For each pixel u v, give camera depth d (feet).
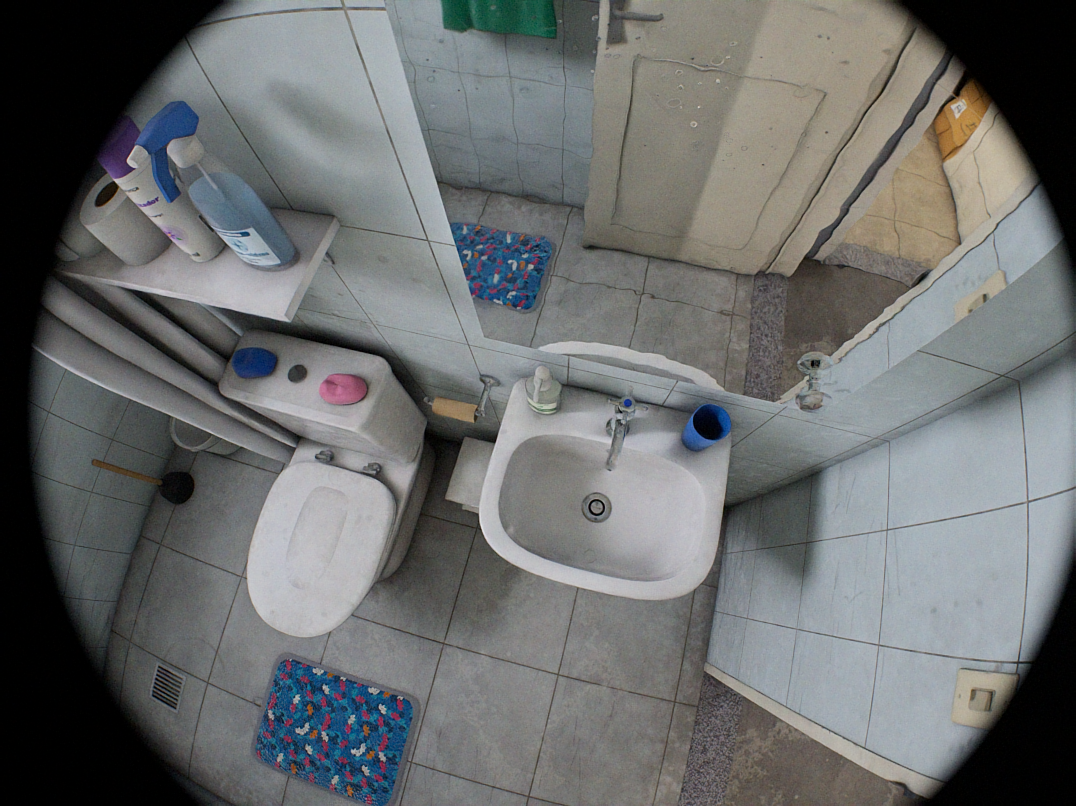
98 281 1.921
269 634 4.991
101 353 2.389
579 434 3.010
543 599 5.172
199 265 1.883
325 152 1.605
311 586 3.776
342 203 1.873
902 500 2.480
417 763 4.589
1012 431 1.791
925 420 2.369
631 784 4.540
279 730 4.612
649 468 3.212
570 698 4.833
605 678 4.902
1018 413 1.772
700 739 4.679
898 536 2.438
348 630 5.032
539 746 4.669
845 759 4.571
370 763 4.538
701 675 4.909
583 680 4.895
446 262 2.122
